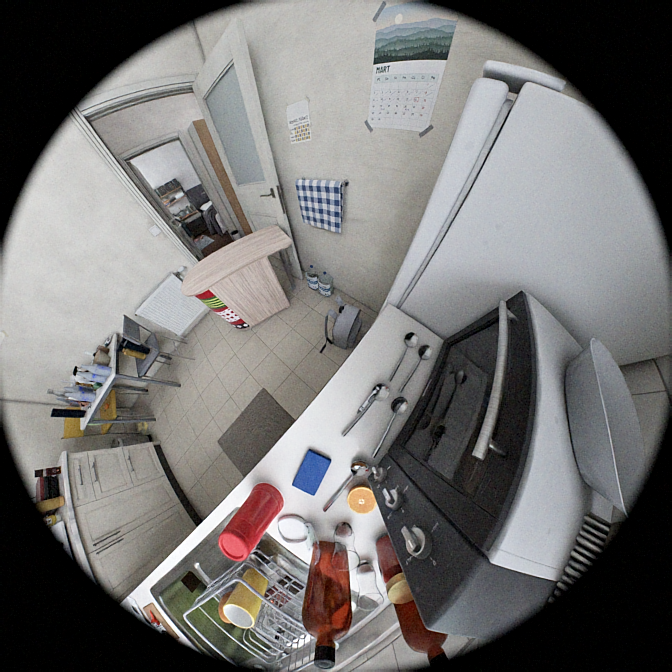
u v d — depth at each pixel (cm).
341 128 36.2
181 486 67.1
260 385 119.0
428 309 38.3
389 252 85.6
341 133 38.4
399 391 33.8
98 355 44.0
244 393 115.2
